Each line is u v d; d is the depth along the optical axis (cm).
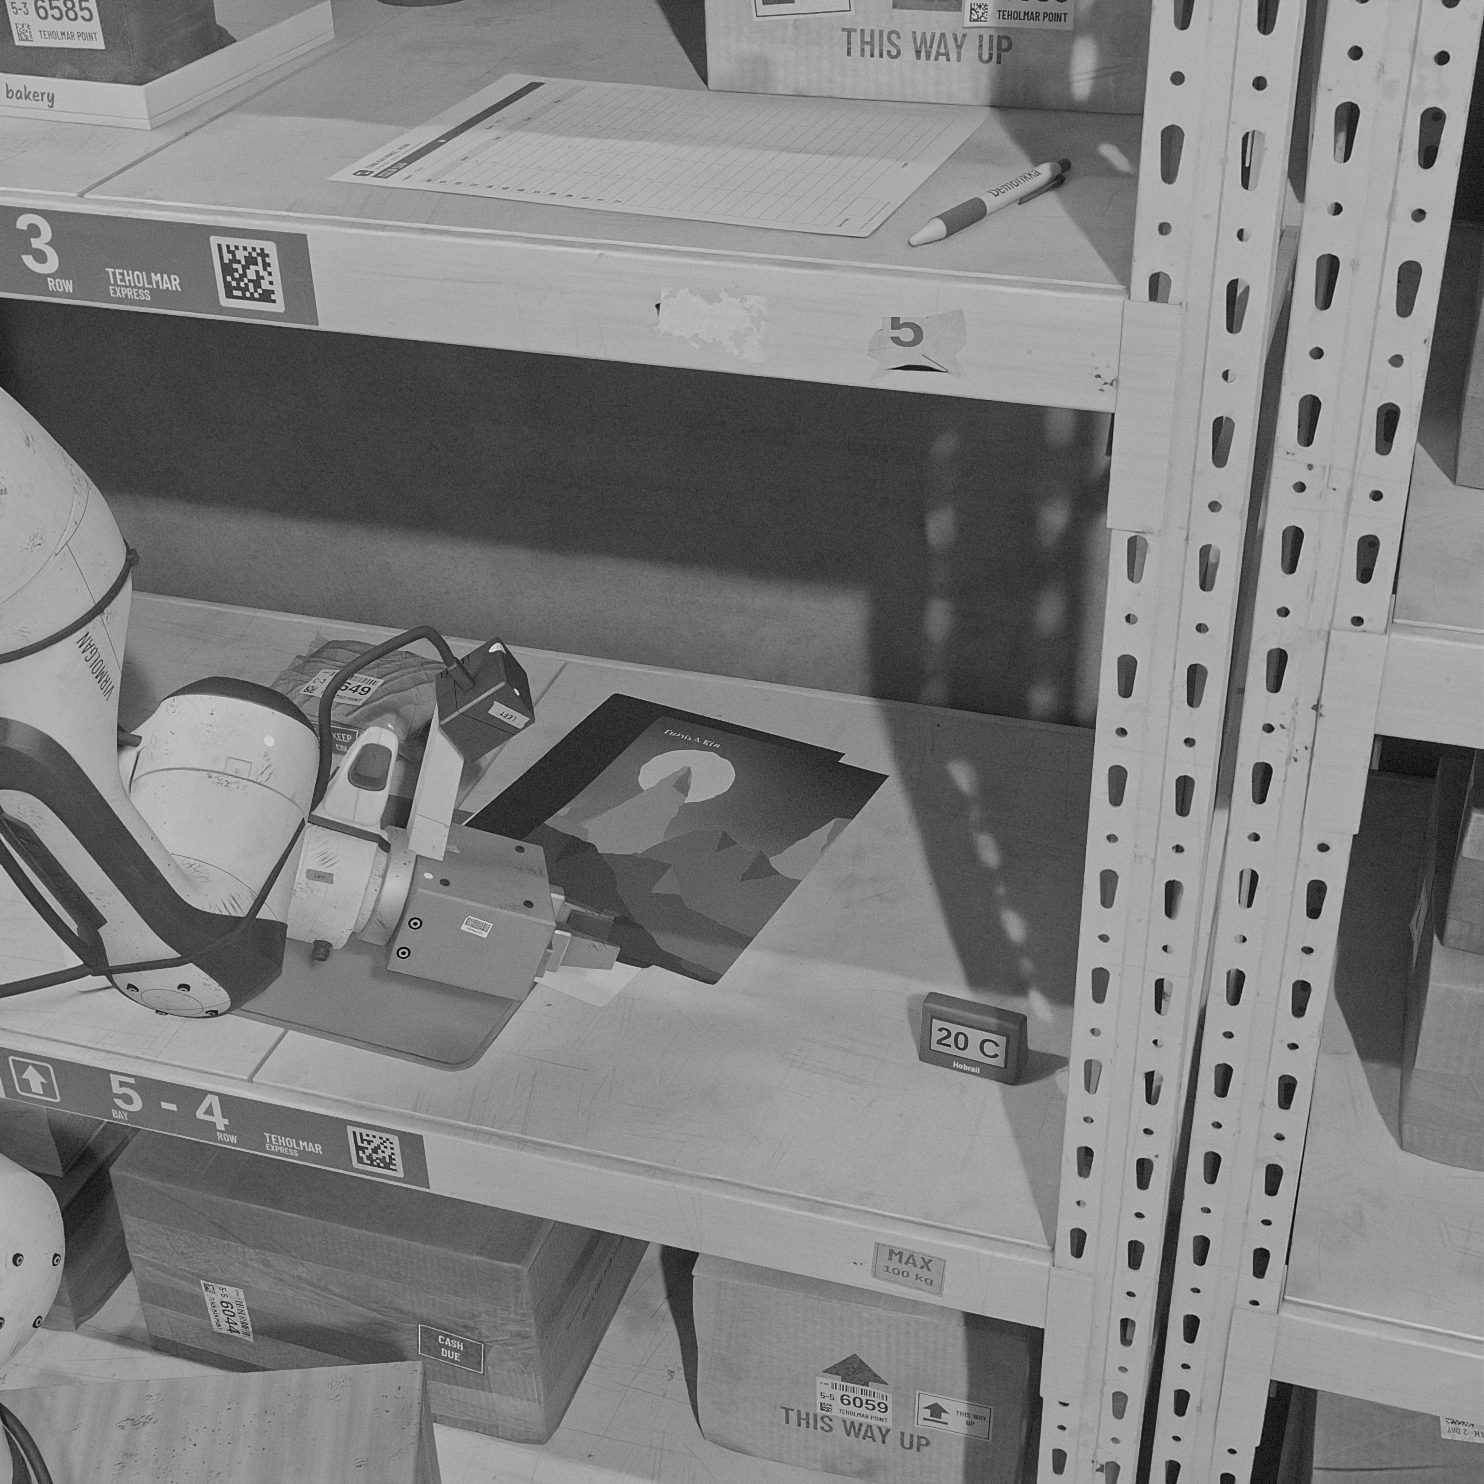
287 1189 170.6
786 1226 132.0
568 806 168.3
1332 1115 137.1
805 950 152.7
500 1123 138.3
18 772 97.1
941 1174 133.4
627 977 150.5
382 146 116.1
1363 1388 124.2
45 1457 125.2
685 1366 181.1
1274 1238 120.3
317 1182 171.2
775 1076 141.5
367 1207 168.7
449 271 104.3
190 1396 128.8
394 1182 141.3
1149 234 92.7
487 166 112.4
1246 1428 128.6
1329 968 109.8
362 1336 172.8
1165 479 98.2
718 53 122.2
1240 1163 118.5
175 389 190.2
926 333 98.3
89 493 96.1
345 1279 169.7
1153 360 95.4
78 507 94.6
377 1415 127.3
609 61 129.6
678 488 179.5
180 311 110.4
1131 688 176.1
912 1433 166.2
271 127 119.6
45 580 93.3
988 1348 158.9
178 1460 124.8
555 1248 167.8
